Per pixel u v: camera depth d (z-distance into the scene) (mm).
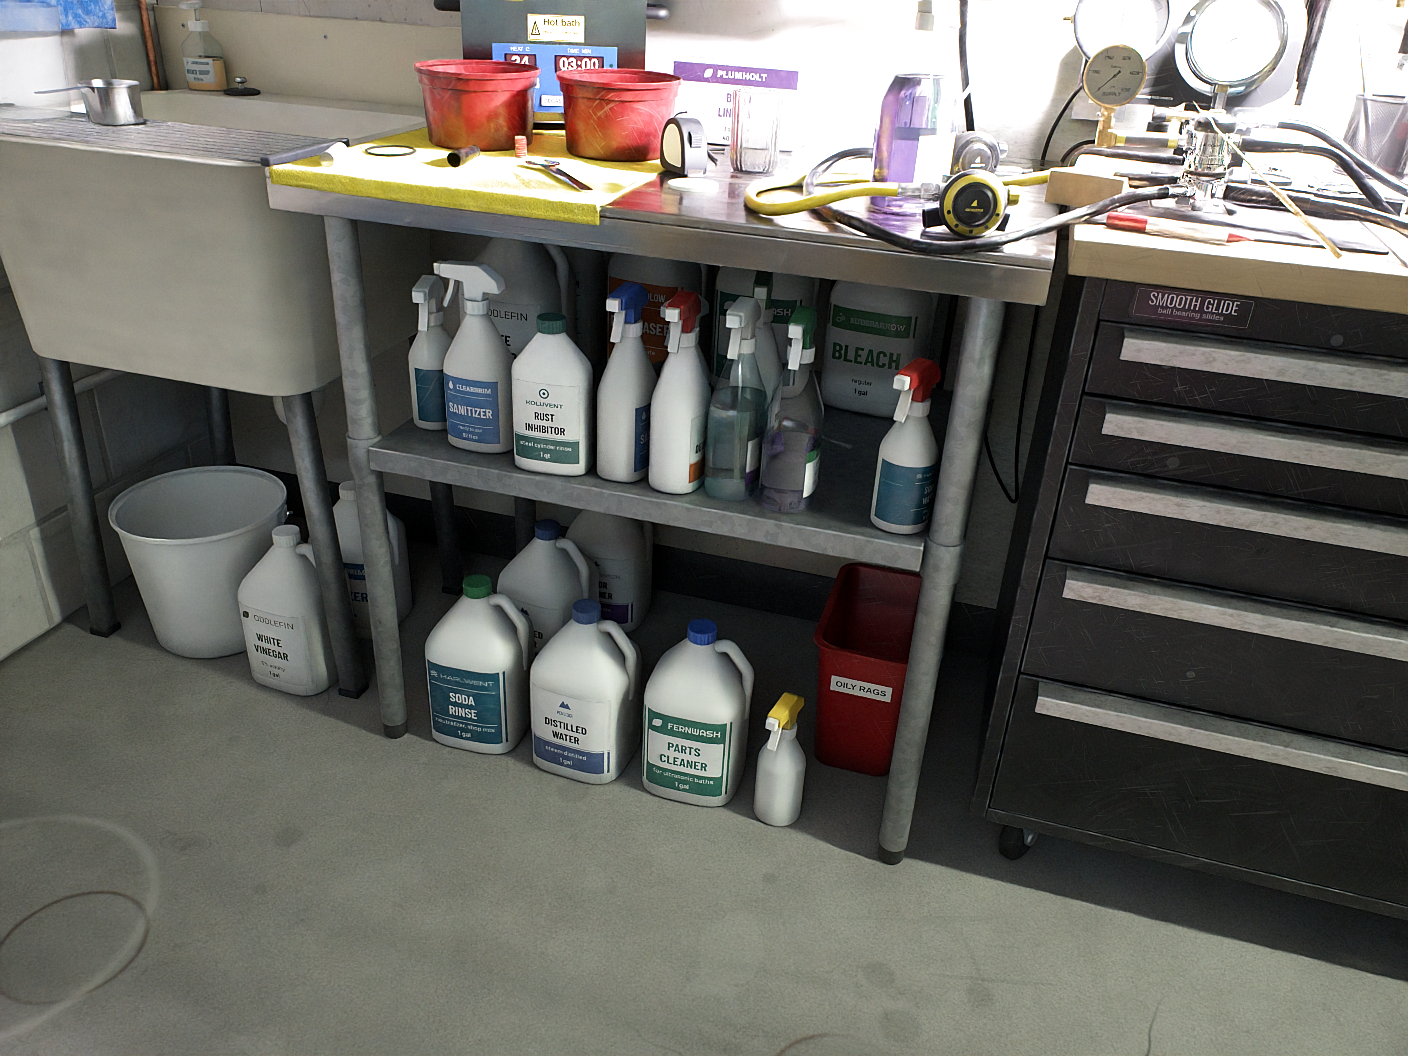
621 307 1341
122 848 1555
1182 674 1319
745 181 1396
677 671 1612
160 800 1642
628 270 1712
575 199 1248
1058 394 1243
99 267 1587
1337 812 1339
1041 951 1466
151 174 1480
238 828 1599
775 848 1611
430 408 1558
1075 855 1626
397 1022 1328
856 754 1744
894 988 1404
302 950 1415
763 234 1190
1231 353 1109
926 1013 1373
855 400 1697
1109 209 1165
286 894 1495
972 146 1384
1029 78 1626
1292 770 1332
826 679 1689
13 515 1894
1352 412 1132
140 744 1750
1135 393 1188
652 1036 1327
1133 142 1189
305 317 1578
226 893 1492
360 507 1586
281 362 1586
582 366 1403
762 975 1412
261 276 1516
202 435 2315
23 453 1891
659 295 1706
